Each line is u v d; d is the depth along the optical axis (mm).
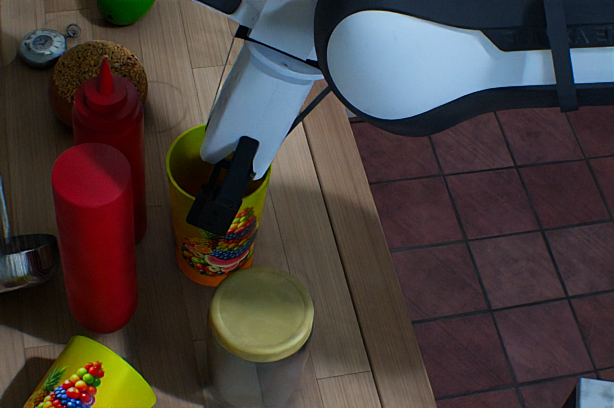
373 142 2238
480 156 2246
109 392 798
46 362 885
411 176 2198
